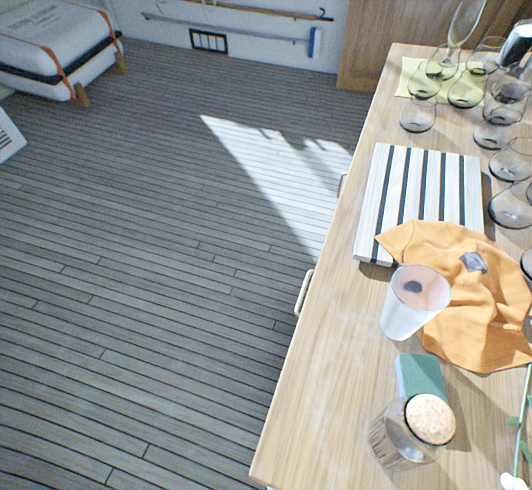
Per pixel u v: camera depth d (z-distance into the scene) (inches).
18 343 62.47
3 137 88.53
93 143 95.30
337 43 108.64
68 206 81.71
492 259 29.27
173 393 57.01
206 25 115.91
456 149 39.21
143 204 82.00
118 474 50.85
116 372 59.15
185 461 51.54
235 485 49.80
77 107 105.11
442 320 27.09
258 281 69.22
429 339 26.08
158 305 66.36
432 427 16.14
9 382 58.66
